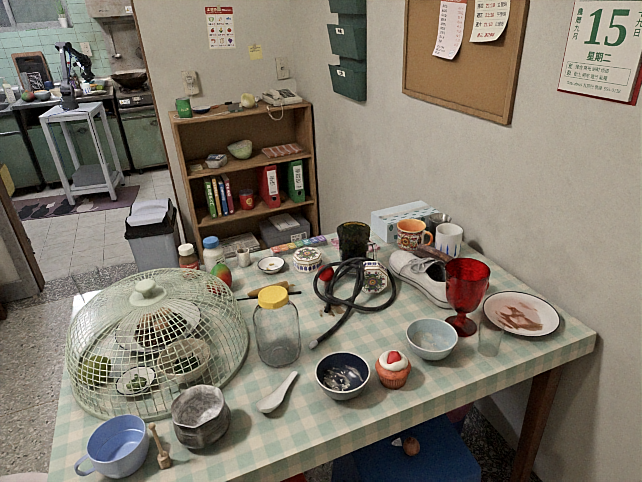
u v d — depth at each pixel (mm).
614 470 1139
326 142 2480
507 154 1236
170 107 2518
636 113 888
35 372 2094
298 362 1028
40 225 3520
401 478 1073
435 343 1044
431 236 1388
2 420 1858
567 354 1049
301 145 2783
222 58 2511
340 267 1266
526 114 1143
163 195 3936
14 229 2481
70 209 3757
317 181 2770
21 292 2598
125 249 3102
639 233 938
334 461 1333
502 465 1572
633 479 1092
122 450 845
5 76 4071
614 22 875
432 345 1040
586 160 1014
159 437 870
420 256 1301
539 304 1145
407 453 1110
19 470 1651
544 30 1039
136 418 840
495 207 1329
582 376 1167
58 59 4168
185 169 2400
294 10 2478
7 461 1687
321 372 951
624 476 1115
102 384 999
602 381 1112
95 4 3703
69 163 4132
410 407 902
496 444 1602
